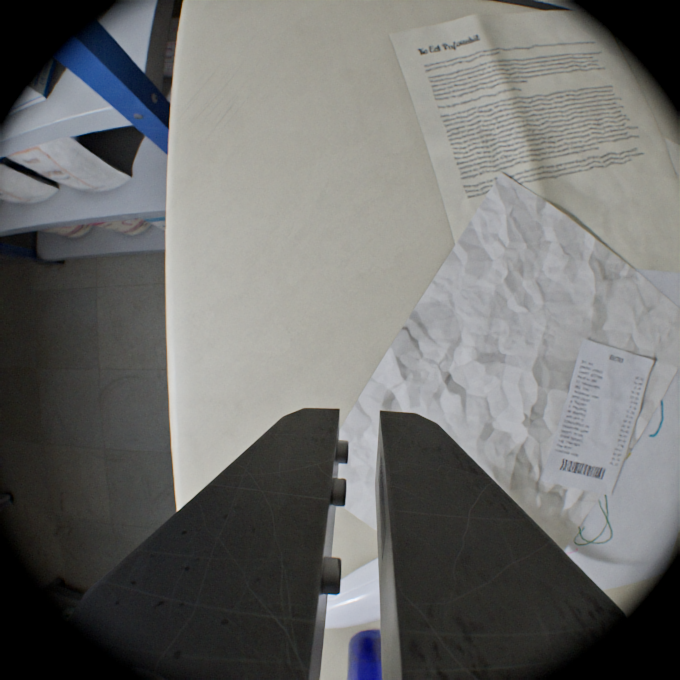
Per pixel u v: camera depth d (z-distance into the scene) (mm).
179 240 273
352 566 271
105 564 1233
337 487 74
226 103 269
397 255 265
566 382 259
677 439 255
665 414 255
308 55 265
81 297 1212
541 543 54
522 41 255
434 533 57
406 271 265
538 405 260
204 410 274
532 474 260
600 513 260
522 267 258
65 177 619
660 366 255
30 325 1226
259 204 269
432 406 265
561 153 256
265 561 51
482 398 262
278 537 55
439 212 263
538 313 258
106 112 364
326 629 274
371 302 266
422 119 261
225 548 53
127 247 1097
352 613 236
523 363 260
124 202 726
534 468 260
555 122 255
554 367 259
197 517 59
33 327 1226
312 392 270
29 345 1228
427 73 260
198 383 274
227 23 267
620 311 255
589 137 254
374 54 262
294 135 267
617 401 256
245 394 273
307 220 267
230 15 267
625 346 256
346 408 269
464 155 260
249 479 68
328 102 265
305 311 269
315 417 91
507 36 255
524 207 256
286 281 269
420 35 259
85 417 1221
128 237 1096
